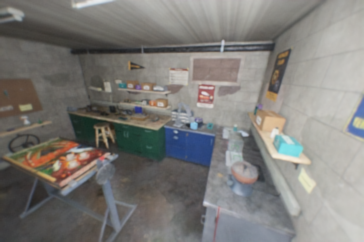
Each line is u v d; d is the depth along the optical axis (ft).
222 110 8.264
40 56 8.699
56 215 5.418
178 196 6.455
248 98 7.506
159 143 8.262
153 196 6.409
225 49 6.609
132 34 6.115
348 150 1.936
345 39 2.275
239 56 6.959
